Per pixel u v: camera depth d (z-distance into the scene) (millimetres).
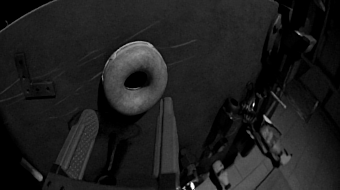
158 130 110
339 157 484
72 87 183
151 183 465
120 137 277
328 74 738
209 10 203
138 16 172
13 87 134
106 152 287
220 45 250
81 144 128
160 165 87
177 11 187
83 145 130
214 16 212
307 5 187
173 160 88
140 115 266
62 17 132
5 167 184
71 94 188
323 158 559
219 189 613
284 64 279
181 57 232
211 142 467
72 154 109
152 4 170
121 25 170
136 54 163
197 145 431
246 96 403
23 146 188
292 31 231
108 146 279
